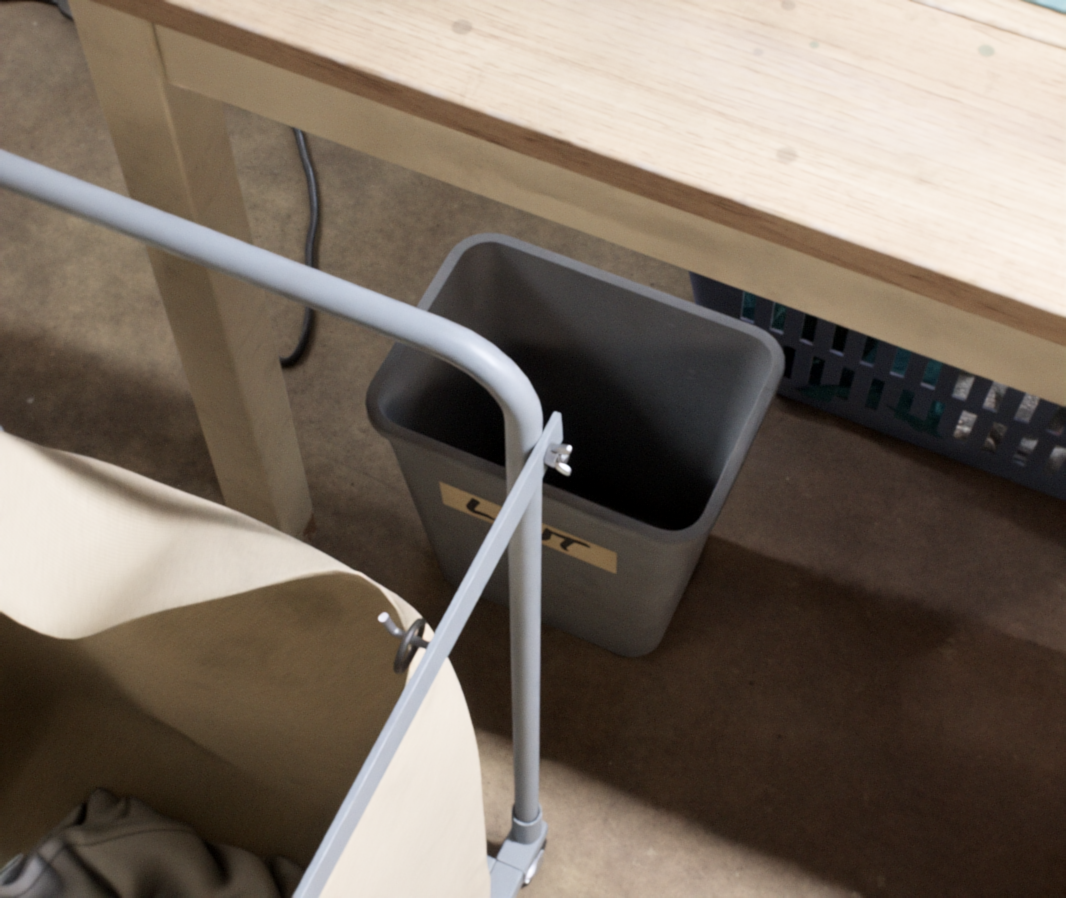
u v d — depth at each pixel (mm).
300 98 1043
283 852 1441
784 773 1575
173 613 1158
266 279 871
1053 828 1548
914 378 1625
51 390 1787
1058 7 931
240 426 1446
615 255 1873
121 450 1750
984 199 869
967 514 1710
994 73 912
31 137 1960
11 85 1999
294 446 1550
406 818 947
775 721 1600
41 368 1800
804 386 1738
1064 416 1730
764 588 1670
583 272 1466
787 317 1627
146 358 1806
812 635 1644
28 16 2055
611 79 911
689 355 1487
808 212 865
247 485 1541
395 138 1034
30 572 1067
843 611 1657
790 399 1779
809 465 1739
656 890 1520
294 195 1916
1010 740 1590
